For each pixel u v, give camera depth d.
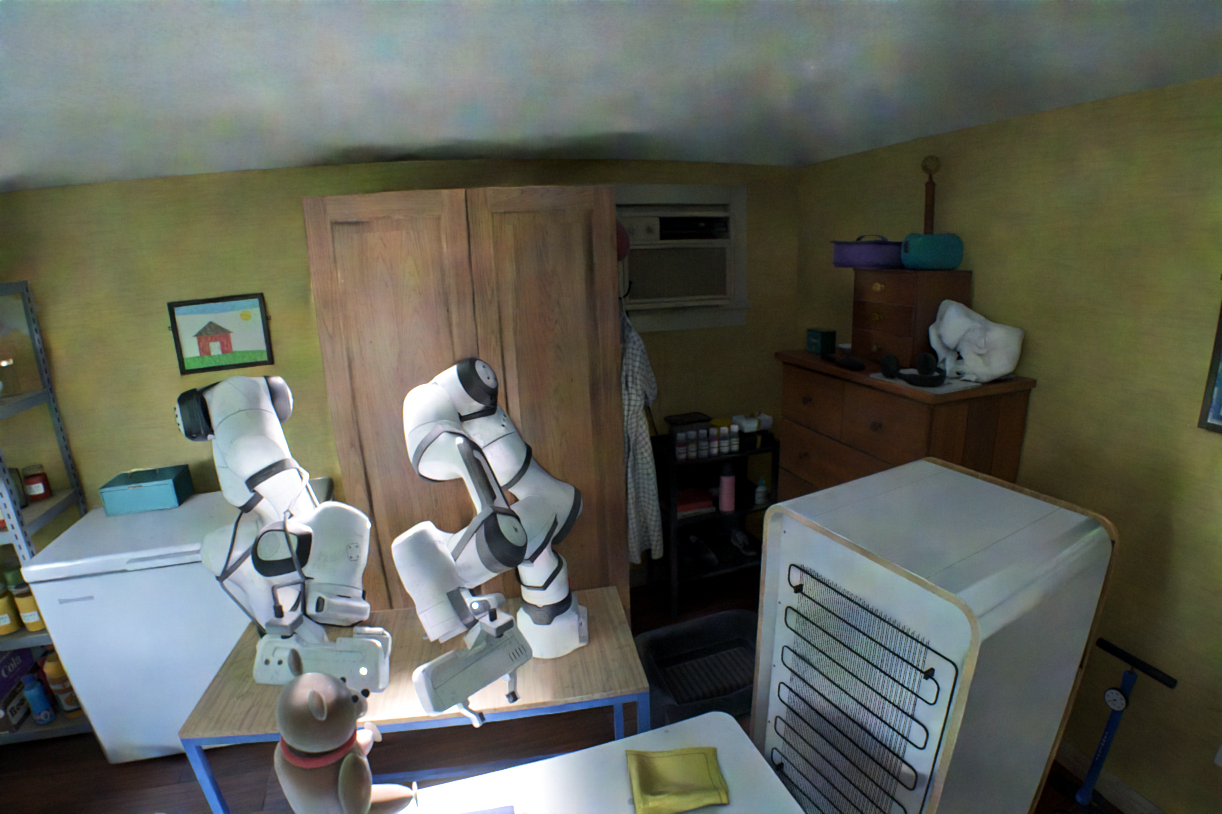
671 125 1.841
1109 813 1.467
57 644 1.575
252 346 2.114
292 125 1.480
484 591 2.068
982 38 1.035
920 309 1.814
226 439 0.905
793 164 2.635
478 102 1.463
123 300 1.917
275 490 0.965
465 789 0.969
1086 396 1.554
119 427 2.011
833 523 1.152
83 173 1.635
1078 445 1.595
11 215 1.713
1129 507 1.459
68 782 1.664
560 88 1.393
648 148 2.211
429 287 1.756
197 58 0.948
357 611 0.774
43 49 0.792
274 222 2.041
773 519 1.300
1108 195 1.405
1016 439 1.753
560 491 1.321
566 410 2.005
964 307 1.852
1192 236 1.222
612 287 1.950
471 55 1.122
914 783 1.019
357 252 1.660
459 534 0.968
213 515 1.870
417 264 1.727
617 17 0.980
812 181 2.627
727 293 2.596
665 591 2.909
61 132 1.212
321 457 2.312
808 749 1.336
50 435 1.924
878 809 1.139
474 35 1.019
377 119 1.528
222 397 0.941
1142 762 1.432
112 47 0.838
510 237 1.800
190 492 2.058
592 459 2.082
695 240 2.485
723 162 2.571
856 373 1.835
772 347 2.902
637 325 2.619
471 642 0.855
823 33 1.058
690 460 2.509
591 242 1.896
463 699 0.831
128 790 1.663
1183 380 1.291
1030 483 1.768
